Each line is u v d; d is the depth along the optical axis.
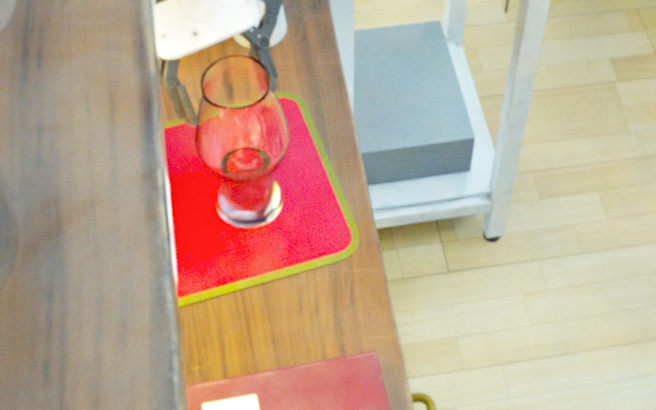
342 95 1.233
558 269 2.137
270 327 1.070
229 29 1.014
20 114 0.478
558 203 2.224
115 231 0.443
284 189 1.159
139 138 0.470
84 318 0.421
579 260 2.148
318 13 1.304
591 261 2.146
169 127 1.206
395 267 2.140
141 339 0.416
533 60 1.750
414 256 2.154
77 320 0.420
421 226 2.193
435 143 1.994
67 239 0.441
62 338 0.416
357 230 1.130
